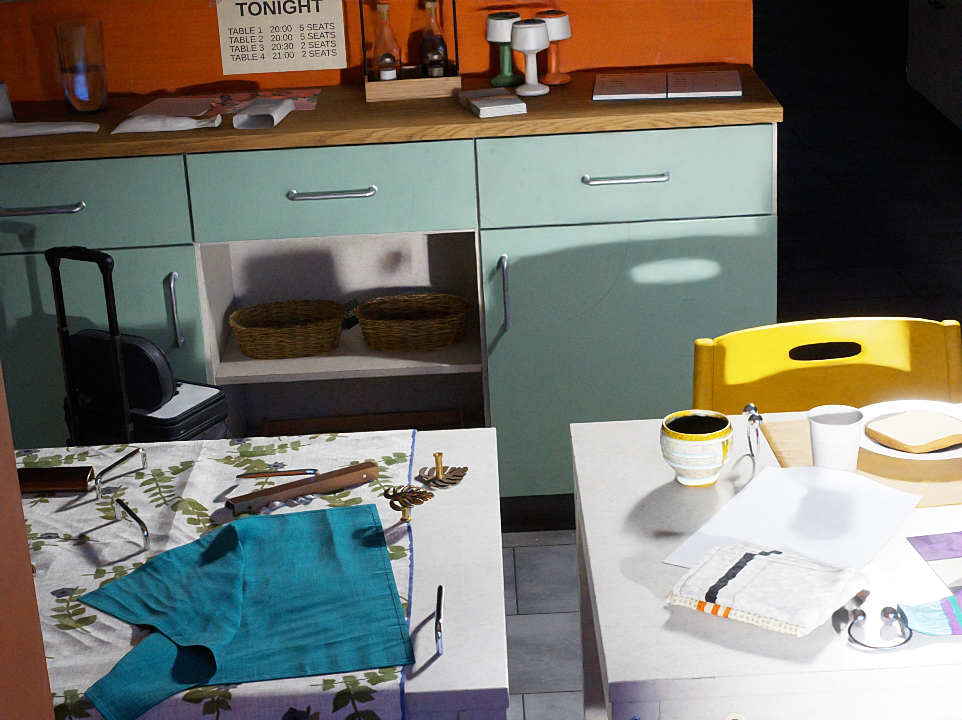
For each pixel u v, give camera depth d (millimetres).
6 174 3622
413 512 2268
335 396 4248
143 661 1925
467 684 1871
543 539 3892
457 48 3871
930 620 1928
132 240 3673
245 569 2138
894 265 5538
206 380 3778
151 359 3380
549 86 3881
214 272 3877
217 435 3526
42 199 3641
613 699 1866
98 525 2276
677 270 3708
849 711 1882
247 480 2384
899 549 2106
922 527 2157
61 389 3781
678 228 3678
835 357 4827
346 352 3912
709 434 2253
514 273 3706
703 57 4003
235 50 3984
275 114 3641
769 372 2760
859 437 2263
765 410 2768
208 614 2028
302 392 4244
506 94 3729
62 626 2030
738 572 2013
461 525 2226
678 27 3980
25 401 3789
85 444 3527
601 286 3718
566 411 3811
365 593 2066
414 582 2091
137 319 3730
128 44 3978
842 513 2200
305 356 3899
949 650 1885
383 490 2333
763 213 3669
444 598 2024
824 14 9601
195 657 1945
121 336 3421
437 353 3877
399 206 3655
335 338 3921
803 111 7520
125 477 2413
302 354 3899
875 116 7375
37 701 200
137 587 2107
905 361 2766
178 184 3634
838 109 7523
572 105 3697
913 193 6278
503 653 1927
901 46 8700
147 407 3450
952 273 5438
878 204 6172
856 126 7231
